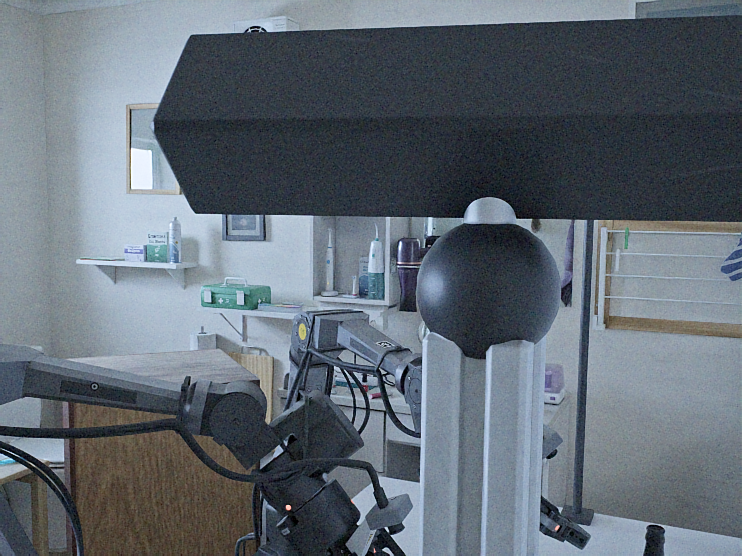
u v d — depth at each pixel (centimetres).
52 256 360.7
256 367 314.9
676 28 12.9
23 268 347.9
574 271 260.3
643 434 255.5
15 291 344.4
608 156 12.4
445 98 12.7
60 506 304.7
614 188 13.0
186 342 332.1
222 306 295.1
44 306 360.4
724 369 243.4
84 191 348.8
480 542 14.2
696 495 250.2
